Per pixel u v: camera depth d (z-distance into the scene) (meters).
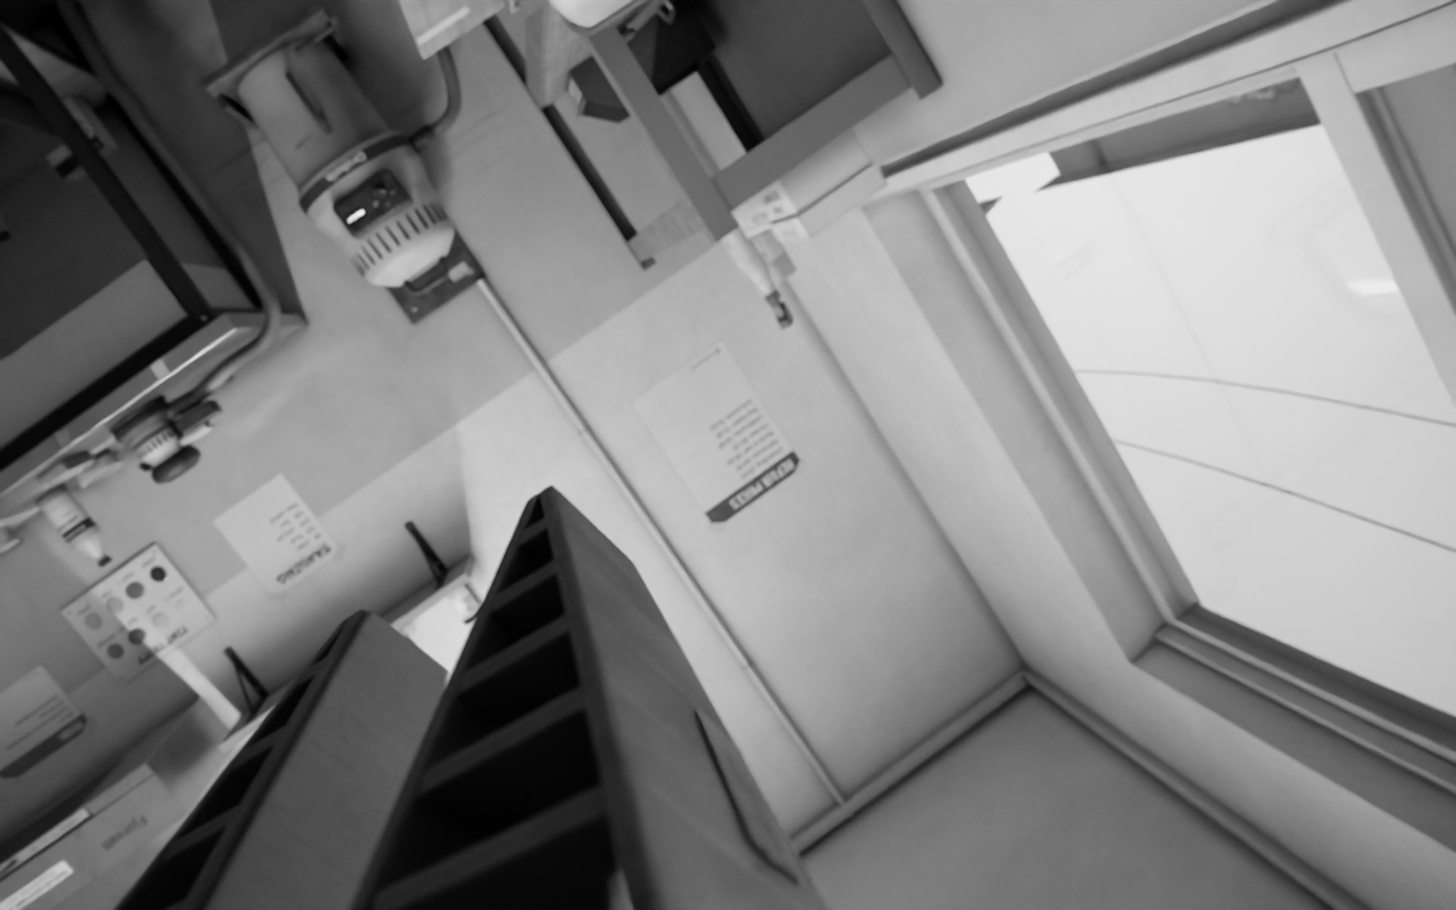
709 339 2.617
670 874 0.055
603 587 0.098
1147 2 0.868
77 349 1.837
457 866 0.067
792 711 2.797
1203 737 1.904
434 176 2.450
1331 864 1.704
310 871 0.103
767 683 2.774
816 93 1.675
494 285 2.508
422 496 2.549
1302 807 1.664
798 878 0.076
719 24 1.888
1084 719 2.554
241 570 2.499
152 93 2.318
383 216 2.129
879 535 2.769
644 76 1.217
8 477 1.807
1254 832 1.935
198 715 2.453
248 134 2.367
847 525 2.750
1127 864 2.136
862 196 1.337
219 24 2.322
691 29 1.847
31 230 2.313
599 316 2.561
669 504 2.659
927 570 2.807
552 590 0.098
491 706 0.090
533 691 0.089
